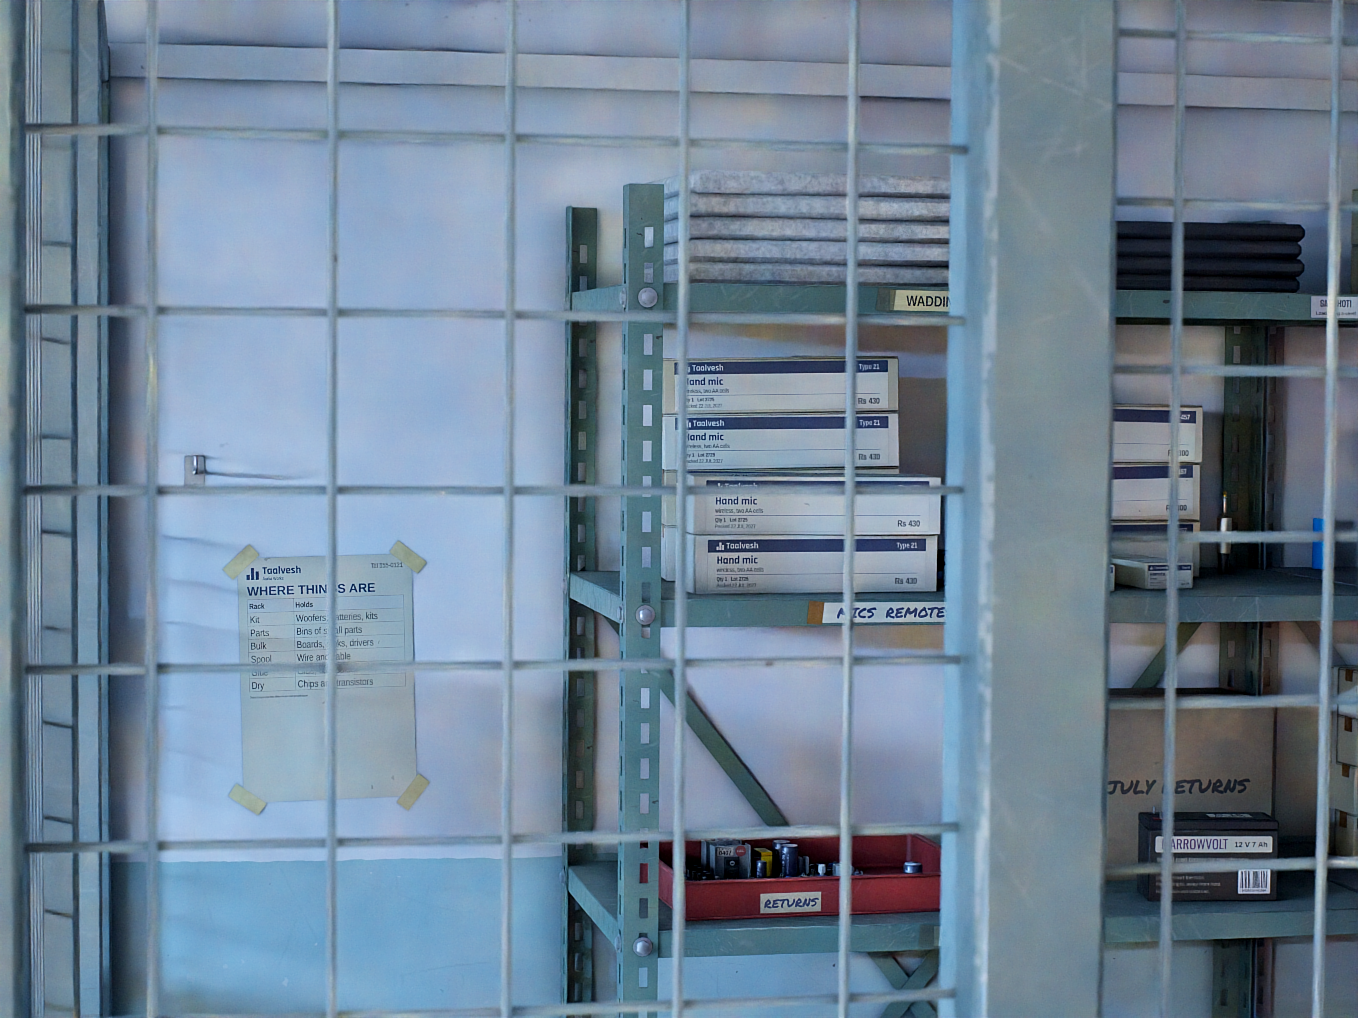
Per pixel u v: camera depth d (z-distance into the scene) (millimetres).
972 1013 804
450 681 3387
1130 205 819
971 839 805
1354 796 3434
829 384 3238
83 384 2406
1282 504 3580
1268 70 3548
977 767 800
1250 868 836
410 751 3380
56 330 1434
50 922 1448
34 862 1311
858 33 797
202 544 3322
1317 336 3578
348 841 782
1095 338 797
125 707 3314
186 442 3313
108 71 3223
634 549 2962
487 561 3388
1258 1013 3593
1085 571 800
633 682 2968
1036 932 803
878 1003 3510
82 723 2420
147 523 766
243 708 3339
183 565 3319
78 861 1460
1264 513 3525
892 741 3496
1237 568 3534
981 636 798
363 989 3385
